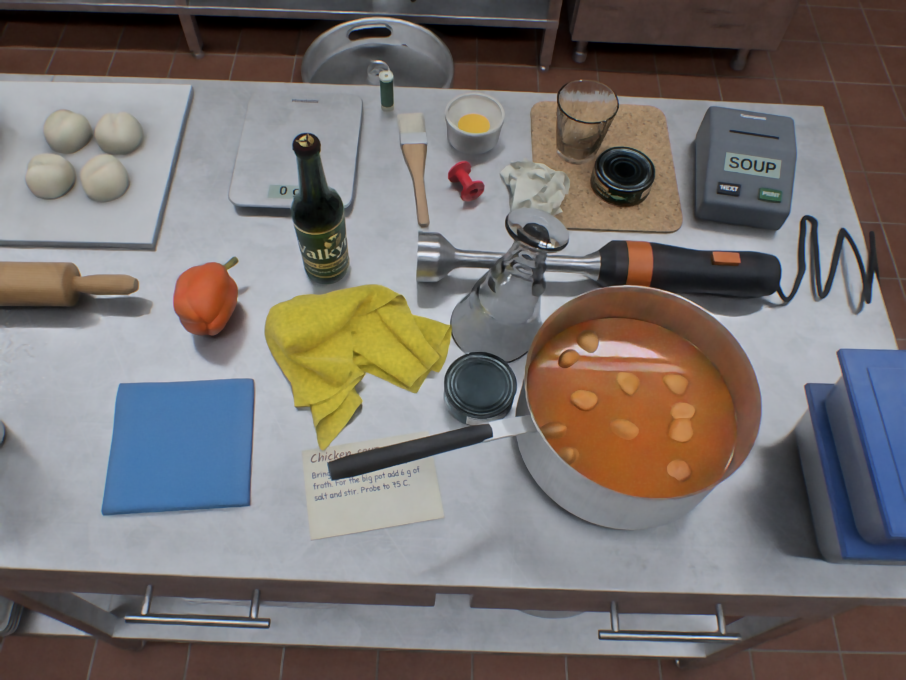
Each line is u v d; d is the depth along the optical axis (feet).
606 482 2.596
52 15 8.479
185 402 2.927
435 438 2.389
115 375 3.007
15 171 3.461
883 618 5.483
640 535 2.749
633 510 2.493
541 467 2.634
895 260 7.100
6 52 8.164
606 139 3.694
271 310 3.065
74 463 2.823
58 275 3.018
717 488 2.845
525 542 2.726
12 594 3.574
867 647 5.381
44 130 3.463
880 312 3.257
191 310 2.924
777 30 7.581
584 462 2.629
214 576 2.637
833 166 3.670
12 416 2.908
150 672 5.175
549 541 2.730
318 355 3.030
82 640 5.262
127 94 3.722
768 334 3.186
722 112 3.482
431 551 2.701
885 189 7.535
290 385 3.008
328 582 2.645
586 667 5.272
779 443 2.942
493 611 4.811
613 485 2.591
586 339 2.843
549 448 2.478
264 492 2.790
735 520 2.786
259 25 8.474
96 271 3.249
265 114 3.651
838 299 3.284
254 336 3.113
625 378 2.784
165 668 5.191
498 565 2.683
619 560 2.703
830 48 8.567
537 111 3.774
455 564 2.680
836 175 3.642
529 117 3.771
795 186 3.598
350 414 2.931
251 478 2.815
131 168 3.487
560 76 8.196
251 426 2.903
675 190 3.545
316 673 5.205
